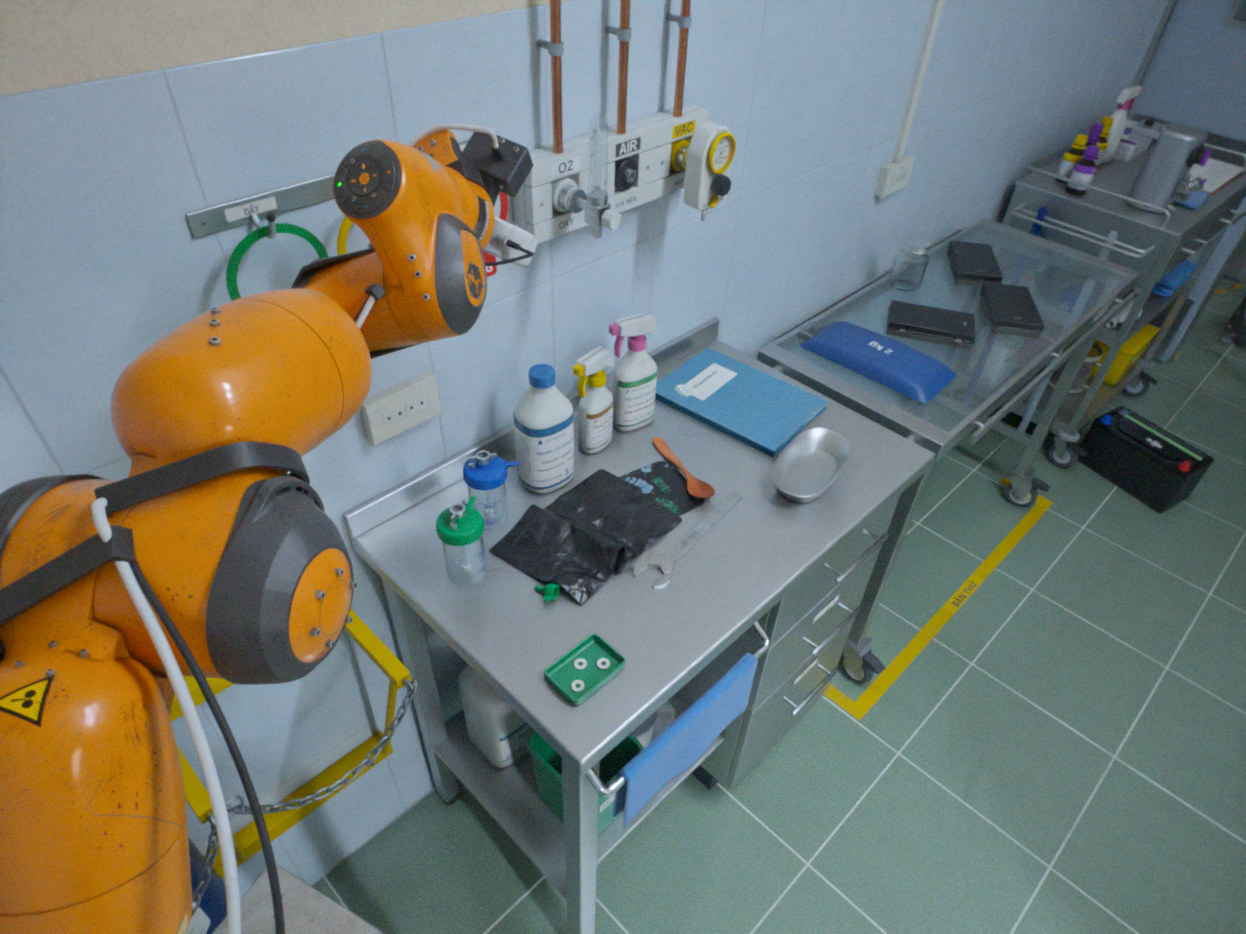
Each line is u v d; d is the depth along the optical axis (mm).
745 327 1874
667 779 1241
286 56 867
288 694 1384
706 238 1585
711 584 1246
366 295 737
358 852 1804
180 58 799
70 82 746
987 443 3005
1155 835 1906
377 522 1307
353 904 1722
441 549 1278
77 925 397
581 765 1019
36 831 377
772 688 1636
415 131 1020
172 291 905
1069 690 2201
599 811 1480
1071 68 2520
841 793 1953
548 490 1378
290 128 908
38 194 770
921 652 2276
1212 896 1806
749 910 1745
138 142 808
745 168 1561
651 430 1527
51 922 391
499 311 1284
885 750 2044
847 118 1733
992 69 2121
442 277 724
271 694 1353
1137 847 1882
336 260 752
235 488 453
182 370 446
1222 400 3278
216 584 419
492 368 1338
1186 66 2958
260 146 894
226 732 404
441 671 1689
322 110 923
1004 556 2570
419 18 951
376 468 1264
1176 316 3349
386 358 1169
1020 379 1790
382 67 948
